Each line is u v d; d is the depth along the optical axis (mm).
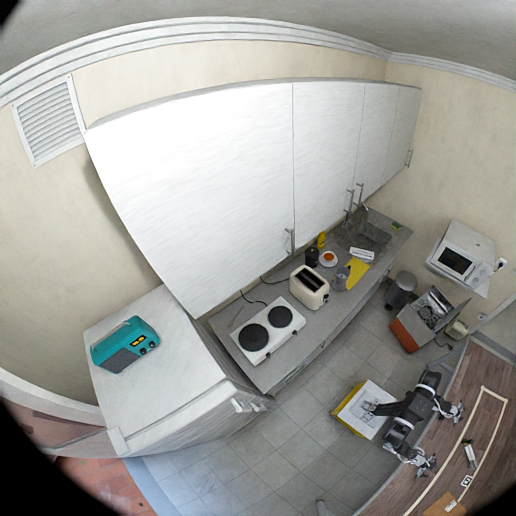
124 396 418
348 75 1129
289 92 531
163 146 372
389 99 954
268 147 577
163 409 425
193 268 574
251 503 609
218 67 630
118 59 384
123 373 487
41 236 386
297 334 1174
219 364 618
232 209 588
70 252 492
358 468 878
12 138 221
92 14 173
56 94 287
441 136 1337
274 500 652
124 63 404
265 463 948
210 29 497
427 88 1235
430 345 1741
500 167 1069
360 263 1601
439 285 1890
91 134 252
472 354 1027
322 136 720
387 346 1811
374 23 556
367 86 768
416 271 2068
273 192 679
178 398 469
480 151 1147
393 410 701
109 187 319
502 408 616
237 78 705
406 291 1926
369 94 805
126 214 368
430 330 1410
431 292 1804
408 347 1702
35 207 349
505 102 852
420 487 391
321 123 684
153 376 511
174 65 521
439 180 1506
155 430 358
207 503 537
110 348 442
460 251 1232
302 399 1447
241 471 864
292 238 808
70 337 535
